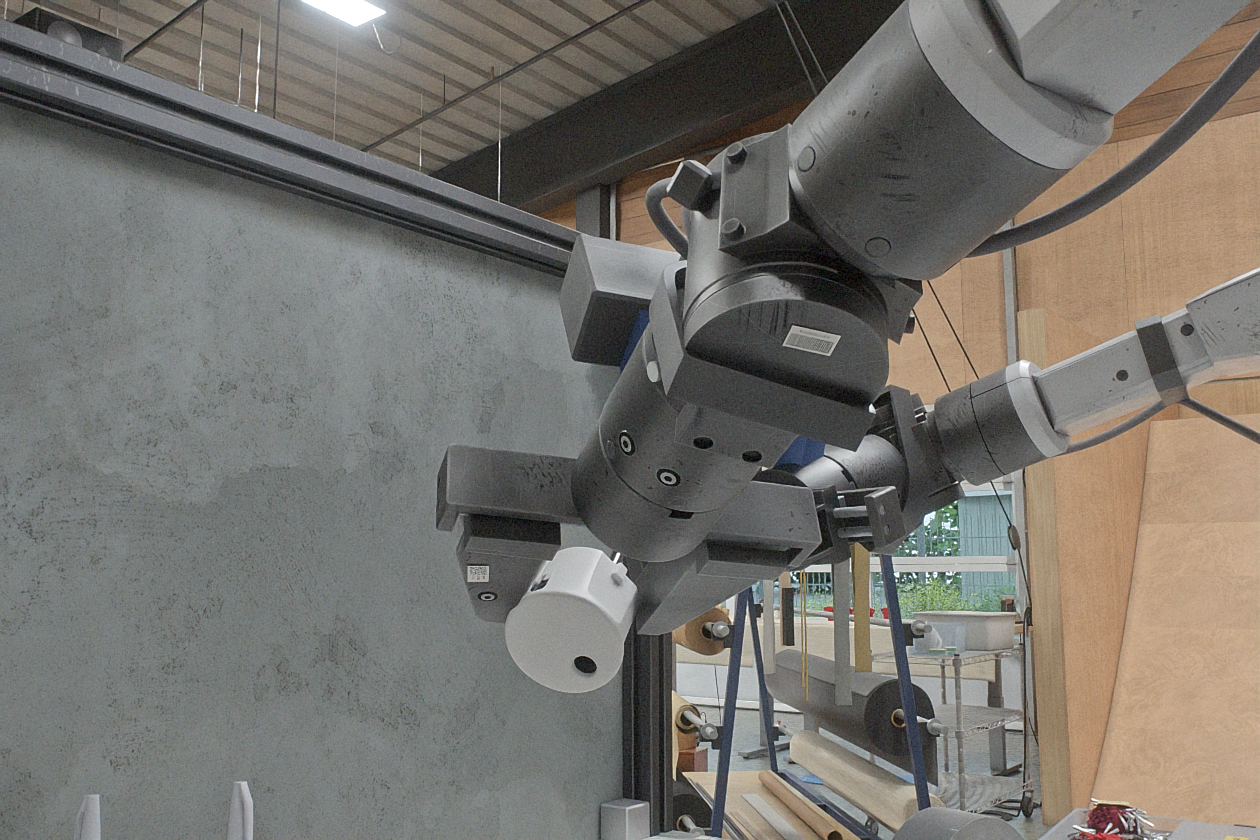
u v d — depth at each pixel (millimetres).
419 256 1033
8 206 742
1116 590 6077
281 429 898
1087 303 8262
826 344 299
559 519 413
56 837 733
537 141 11381
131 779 776
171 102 804
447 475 404
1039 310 5472
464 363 1068
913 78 257
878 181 271
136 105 779
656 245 10716
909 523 649
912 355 9039
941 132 257
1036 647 5310
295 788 880
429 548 1013
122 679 777
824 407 312
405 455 999
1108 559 5997
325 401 935
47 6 8580
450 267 1064
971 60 247
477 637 1052
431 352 1035
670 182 327
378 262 993
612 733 1199
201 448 840
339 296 955
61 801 738
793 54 9659
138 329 808
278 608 882
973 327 8761
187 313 840
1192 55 8005
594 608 461
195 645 823
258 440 880
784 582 3477
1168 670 5815
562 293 454
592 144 10931
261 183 900
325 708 909
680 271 374
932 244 280
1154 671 5847
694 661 7267
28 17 7986
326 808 902
